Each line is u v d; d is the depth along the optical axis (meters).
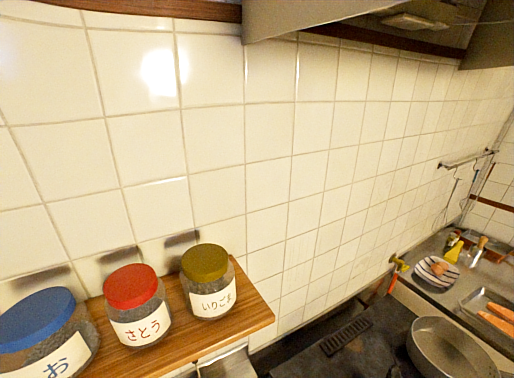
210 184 0.419
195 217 0.429
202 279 0.320
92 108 0.287
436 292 0.928
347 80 0.478
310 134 0.485
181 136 0.361
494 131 1.061
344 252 0.746
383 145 0.629
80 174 0.309
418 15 0.451
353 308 0.974
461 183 1.109
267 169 0.466
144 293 0.284
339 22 0.421
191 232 0.437
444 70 0.646
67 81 0.263
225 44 0.337
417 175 0.809
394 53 0.516
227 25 0.327
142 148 0.339
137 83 0.302
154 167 0.359
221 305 0.342
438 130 0.767
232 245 0.499
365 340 0.760
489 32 0.613
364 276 0.913
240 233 0.496
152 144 0.344
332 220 0.640
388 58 0.513
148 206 0.378
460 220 1.335
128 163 0.337
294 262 0.630
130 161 0.338
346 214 0.664
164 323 0.315
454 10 0.500
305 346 0.890
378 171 0.664
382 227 0.818
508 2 0.582
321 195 0.576
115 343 0.314
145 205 0.375
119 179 0.339
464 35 0.637
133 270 0.319
